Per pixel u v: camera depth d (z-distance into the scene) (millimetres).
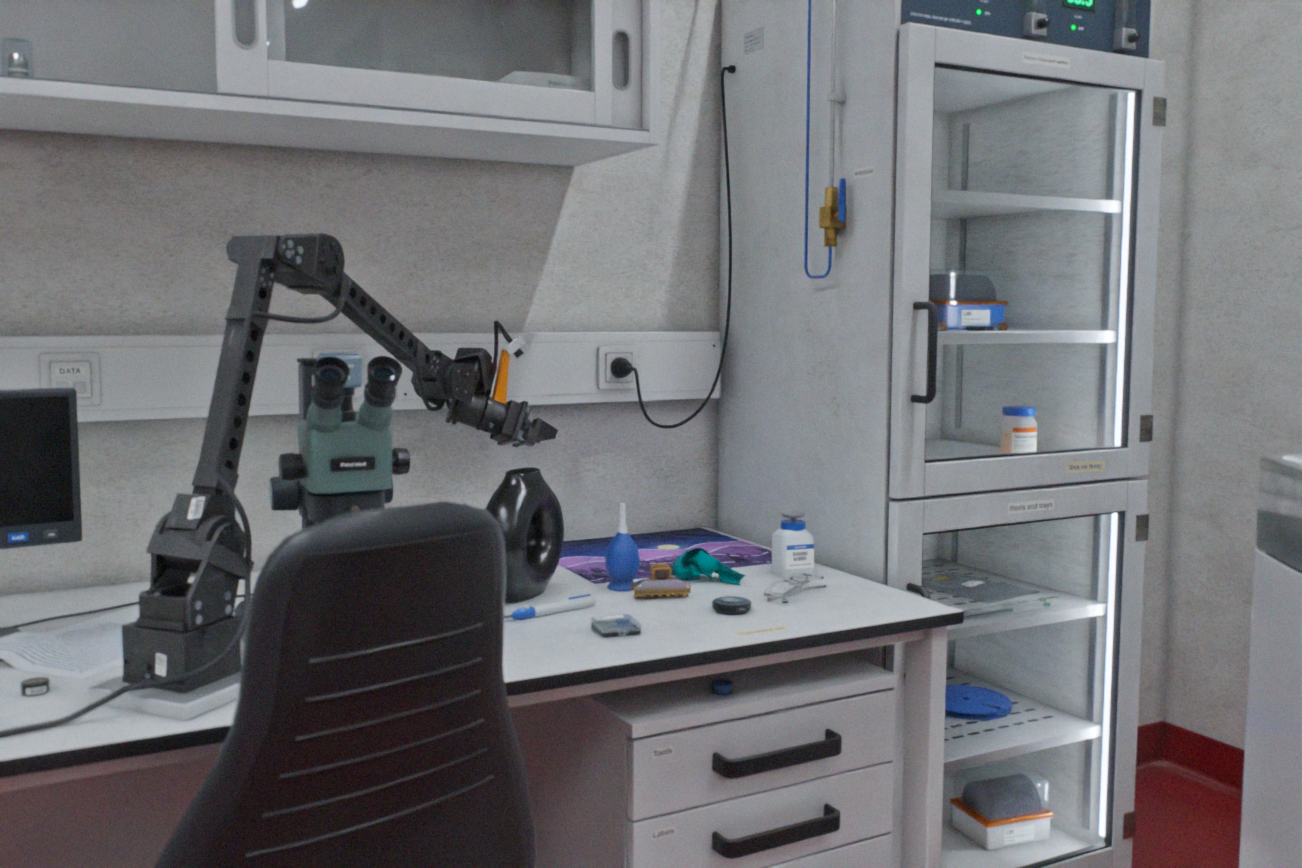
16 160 1756
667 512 2337
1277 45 2744
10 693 1333
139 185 1838
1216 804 2818
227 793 997
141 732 1211
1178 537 3037
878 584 1878
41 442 1501
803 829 1622
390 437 1483
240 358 1365
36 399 1494
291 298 1961
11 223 1760
